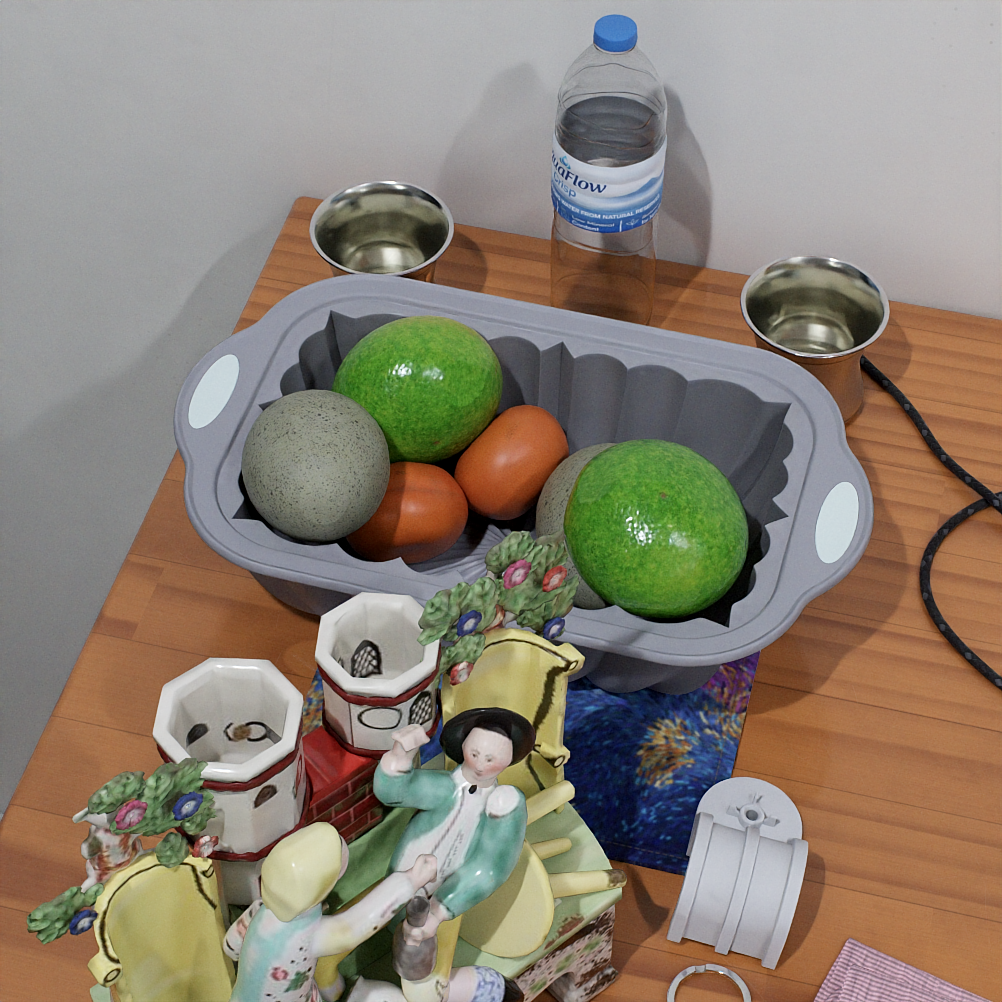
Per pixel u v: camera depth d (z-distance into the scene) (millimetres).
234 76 1155
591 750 968
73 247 1273
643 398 1019
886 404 1101
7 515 1467
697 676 946
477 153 1152
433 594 920
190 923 774
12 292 1313
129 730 978
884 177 1099
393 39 1113
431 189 1177
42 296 1309
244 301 1271
